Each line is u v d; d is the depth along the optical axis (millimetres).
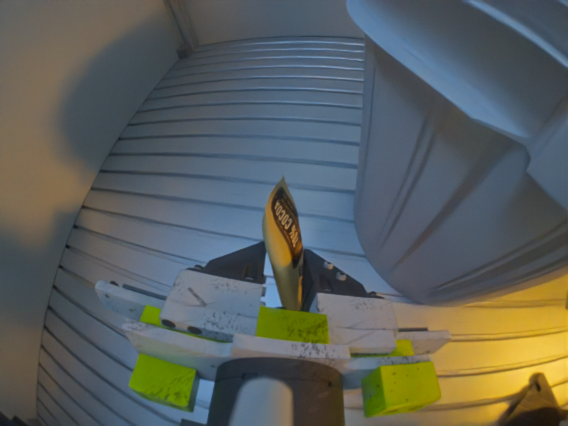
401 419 212
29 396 217
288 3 522
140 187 425
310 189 386
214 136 464
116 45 415
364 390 92
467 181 95
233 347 79
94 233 410
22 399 194
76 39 302
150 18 481
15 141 244
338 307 116
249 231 354
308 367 81
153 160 452
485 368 224
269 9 547
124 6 380
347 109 441
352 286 138
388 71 110
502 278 122
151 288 333
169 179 421
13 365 207
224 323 97
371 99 151
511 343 220
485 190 88
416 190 138
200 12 566
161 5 496
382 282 298
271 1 522
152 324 96
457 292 183
